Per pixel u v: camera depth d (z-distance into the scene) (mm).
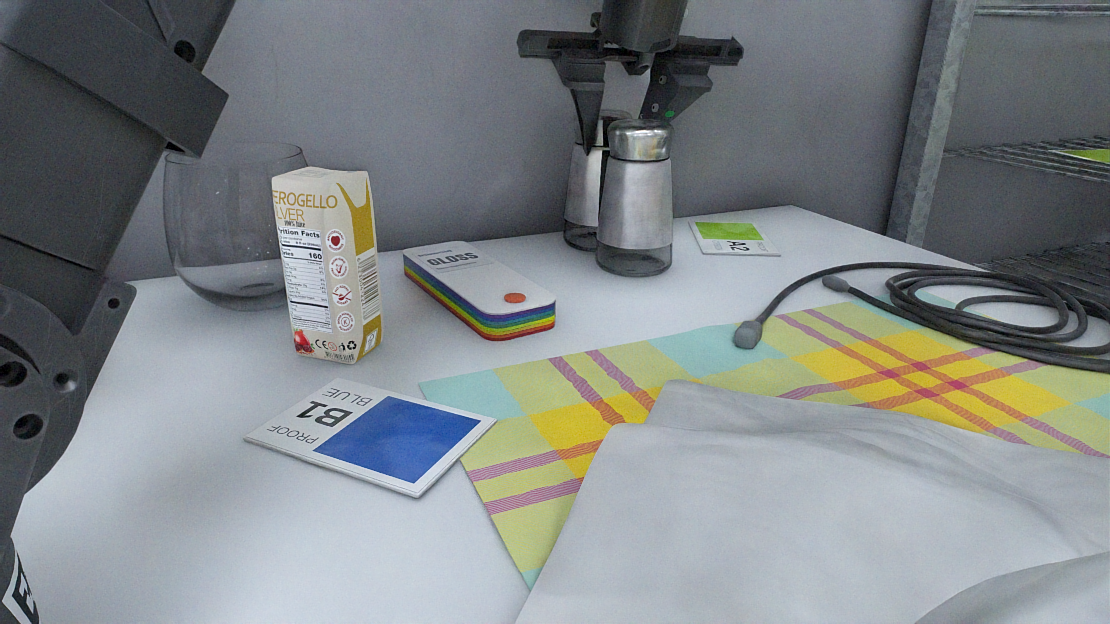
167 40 182
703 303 496
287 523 278
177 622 233
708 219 702
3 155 158
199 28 189
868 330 454
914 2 748
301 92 539
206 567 256
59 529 274
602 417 353
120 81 173
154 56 178
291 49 525
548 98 621
